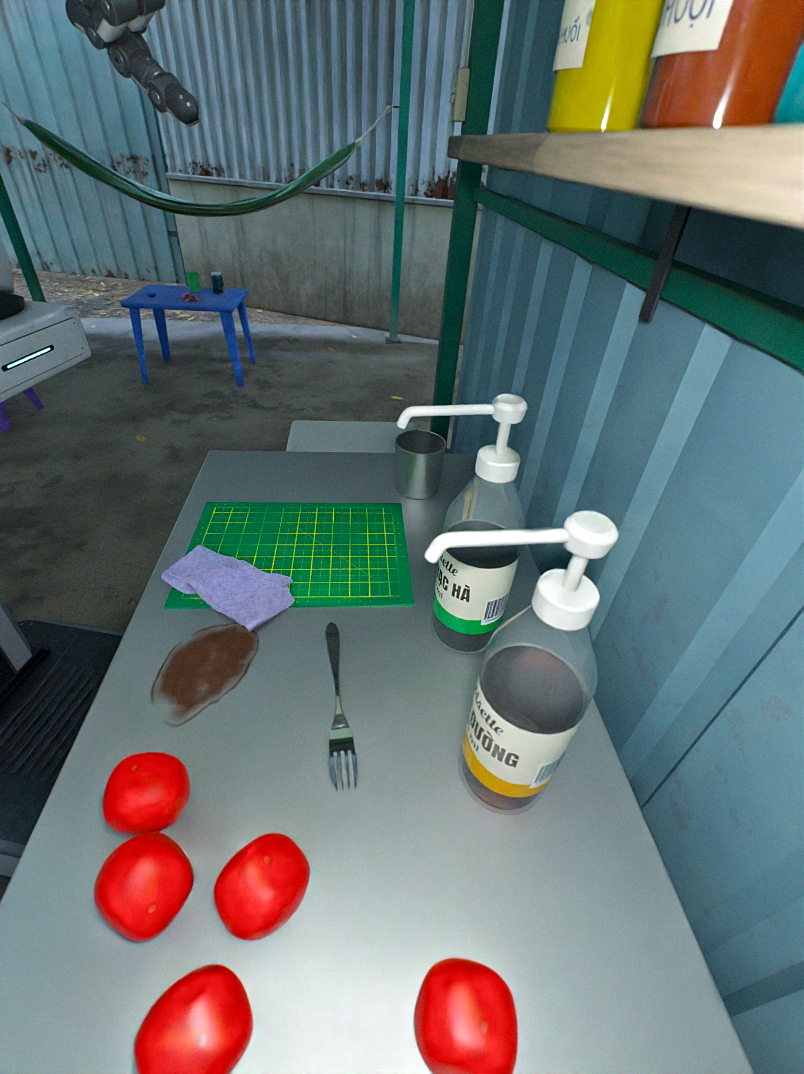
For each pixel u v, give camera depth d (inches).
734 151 5.52
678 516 21.71
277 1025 12.66
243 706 19.64
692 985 13.70
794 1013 16.00
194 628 22.57
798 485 15.97
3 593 65.51
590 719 19.98
